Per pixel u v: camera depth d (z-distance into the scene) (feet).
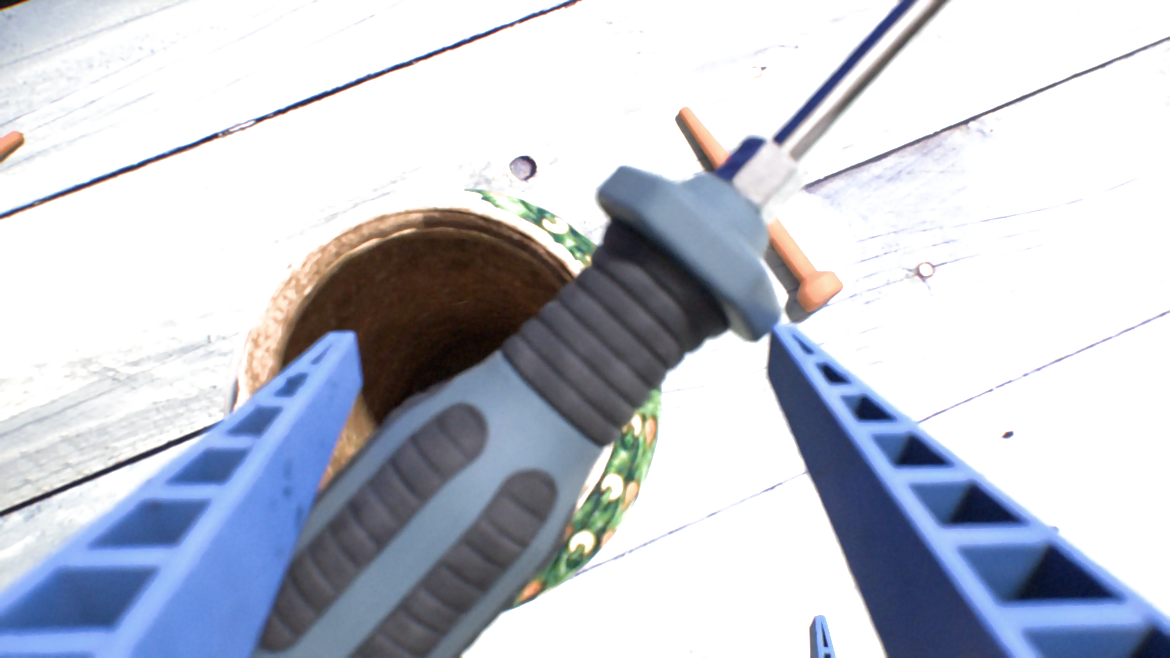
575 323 0.354
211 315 1.615
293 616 0.333
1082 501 1.531
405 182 1.673
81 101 1.715
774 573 1.506
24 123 1.705
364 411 1.071
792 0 1.759
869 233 1.646
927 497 0.266
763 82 1.718
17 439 1.565
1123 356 1.590
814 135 0.374
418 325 1.101
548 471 0.346
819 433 0.329
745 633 1.484
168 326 1.611
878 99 1.708
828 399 0.322
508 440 0.342
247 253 1.642
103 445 1.561
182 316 1.615
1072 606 0.205
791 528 1.523
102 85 1.723
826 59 1.729
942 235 1.644
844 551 0.301
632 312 0.349
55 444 1.562
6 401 1.580
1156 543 1.514
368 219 0.763
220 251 1.643
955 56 1.729
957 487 0.265
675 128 1.696
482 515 0.334
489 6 1.759
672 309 0.348
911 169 1.675
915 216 1.653
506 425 0.344
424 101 1.712
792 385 0.368
